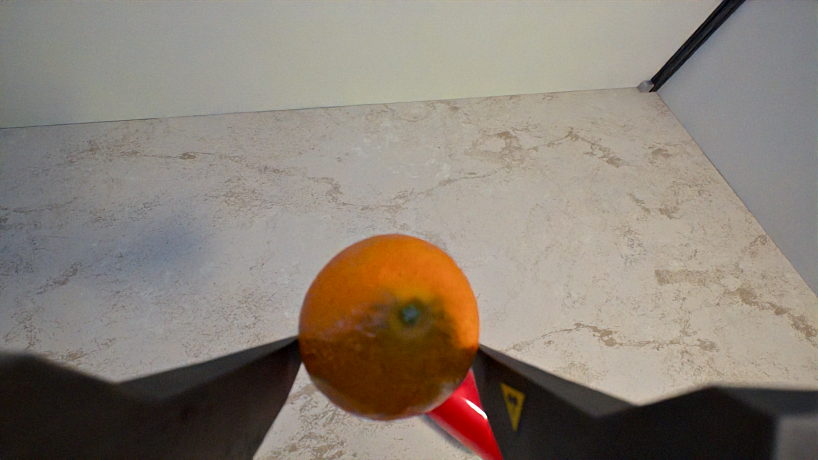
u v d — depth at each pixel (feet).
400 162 1.620
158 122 1.608
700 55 1.793
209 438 0.190
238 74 1.484
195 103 1.582
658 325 1.327
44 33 1.189
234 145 1.581
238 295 1.239
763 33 1.515
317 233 1.393
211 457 0.193
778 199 1.543
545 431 0.203
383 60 1.559
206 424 0.187
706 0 1.591
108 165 1.465
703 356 1.282
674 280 1.434
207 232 1.351
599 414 0.167
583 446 0.171
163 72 1.409
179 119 1.629
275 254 1.331
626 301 1.366
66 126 1.548
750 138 1.619
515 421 0.237
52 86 1.374
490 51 1.627
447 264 0.295
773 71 1.498
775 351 1.318
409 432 1.074
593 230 1.525
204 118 1.646
